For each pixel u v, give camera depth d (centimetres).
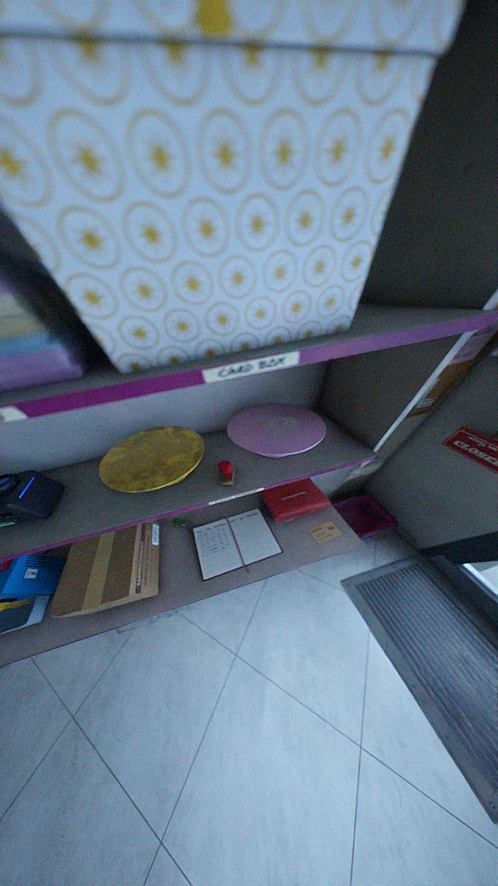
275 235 14.5
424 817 72.1
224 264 14.9
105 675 107.1
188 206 12.3
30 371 18.2
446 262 25.1
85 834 75.9
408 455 116.9
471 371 77.6
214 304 16.7
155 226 12.5
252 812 75.8
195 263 14.4
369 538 139.9
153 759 86.5
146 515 41.1
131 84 9.1
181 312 16.5
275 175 12.4
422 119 22.7
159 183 11.4
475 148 20.2
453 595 117.1
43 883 70.2
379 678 97.0
